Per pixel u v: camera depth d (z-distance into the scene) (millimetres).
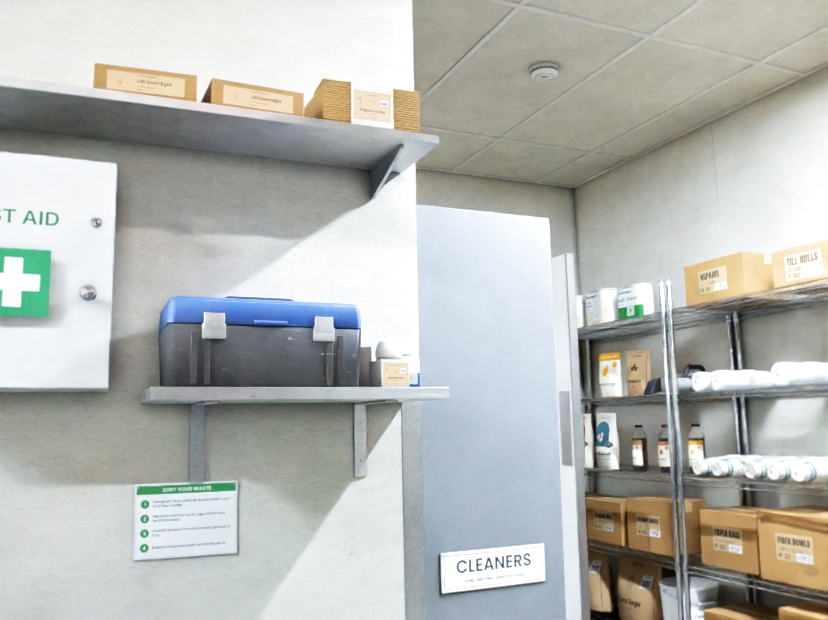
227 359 1499
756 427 3602
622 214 4586
